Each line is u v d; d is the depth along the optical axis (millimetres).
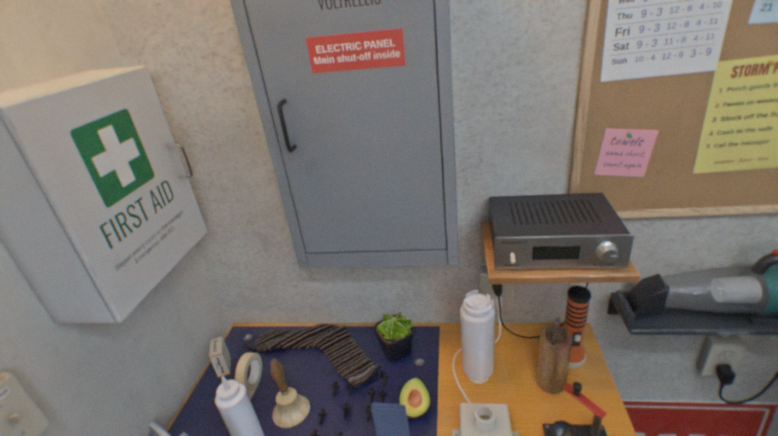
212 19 824
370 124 794
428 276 1077
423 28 704
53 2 733
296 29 725
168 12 826
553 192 930
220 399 789
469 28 786
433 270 1066
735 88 779
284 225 1045
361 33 717
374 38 719
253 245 1085
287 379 1024
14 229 620
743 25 730
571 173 890
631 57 771
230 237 1080
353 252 944
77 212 622
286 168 857
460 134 887
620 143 849
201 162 982
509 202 889
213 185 1009
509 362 1006
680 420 1227
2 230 623
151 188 775
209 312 1156
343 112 788
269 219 1041
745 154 835
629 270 772
